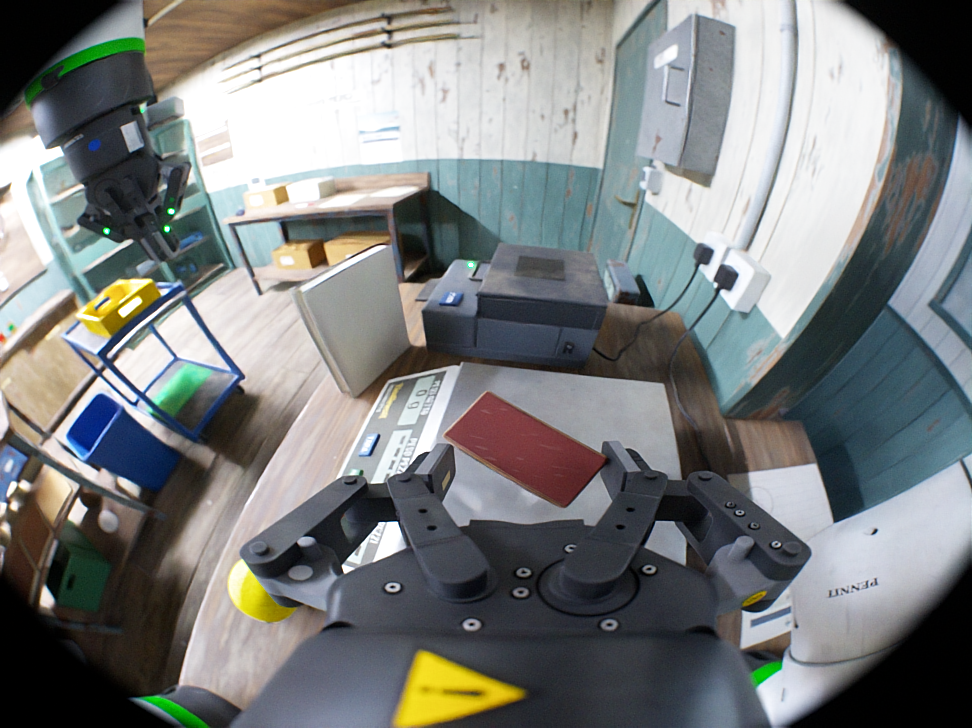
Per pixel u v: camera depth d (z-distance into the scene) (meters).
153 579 0.563
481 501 0.240
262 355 1.778
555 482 0.116
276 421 1.394
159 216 0.168
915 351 0.511
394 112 1.574
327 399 0.445
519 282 0.434
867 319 0.217
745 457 0.351
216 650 0.114
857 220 0.156
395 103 1.520
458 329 0.472
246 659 0.119
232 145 1.752
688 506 0.082
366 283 0.383
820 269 0.232
